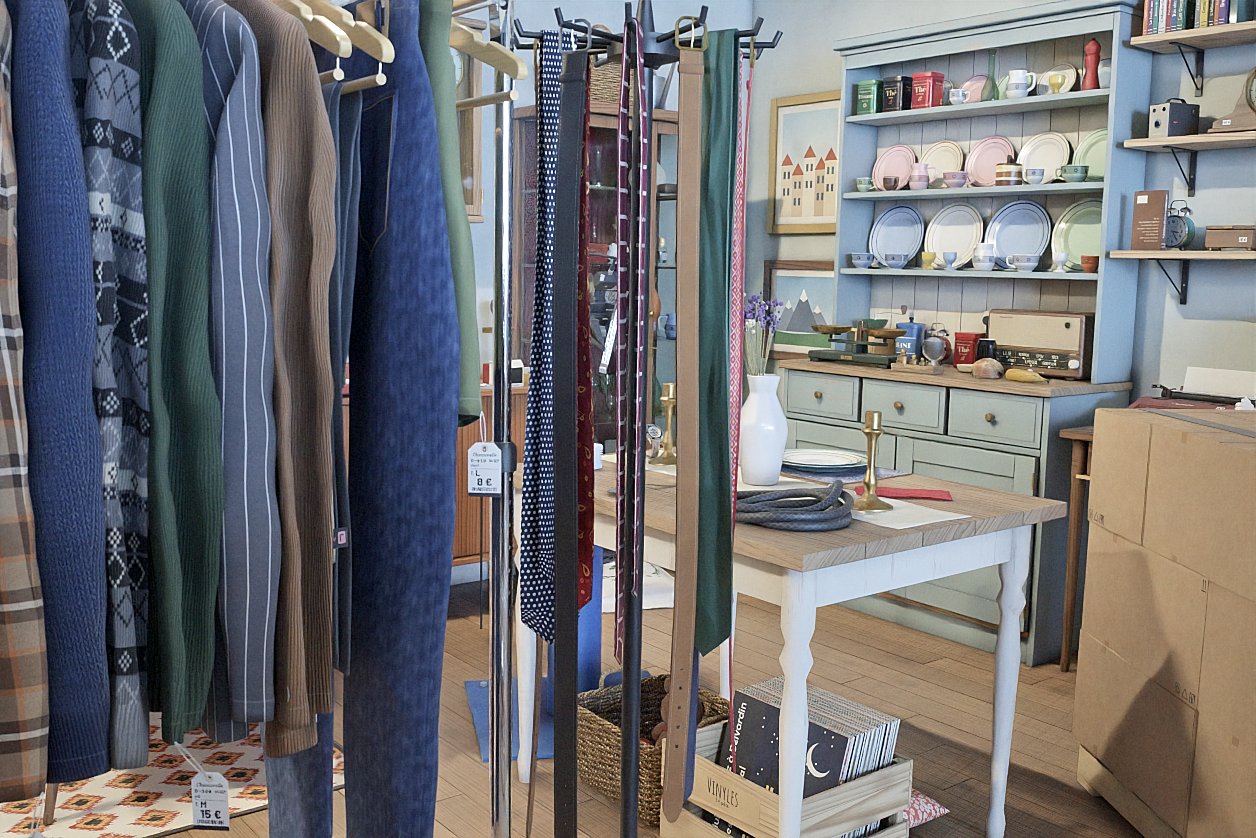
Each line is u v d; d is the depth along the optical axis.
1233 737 2.111
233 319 0.927
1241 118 3.271
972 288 4.181
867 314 4.553
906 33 4.055
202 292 0.920
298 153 0.969
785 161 4.885
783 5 4.853
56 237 0.844
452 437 1.068
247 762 2.790
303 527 1.039
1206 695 2.198
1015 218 4.017
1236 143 3.323
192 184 0.912
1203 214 3.543
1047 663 3.616
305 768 1.349
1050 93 3.848
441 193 1.046
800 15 4.782
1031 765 2.864
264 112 0.956
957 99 3.999
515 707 3.156
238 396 0.943
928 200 4.306
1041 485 3.515
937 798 2.677
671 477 2.560
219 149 0.906
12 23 0.866
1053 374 3.752
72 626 0.885
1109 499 2.600
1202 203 3.543
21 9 0.829
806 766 2.291
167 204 0.916
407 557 1.107
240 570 0.965
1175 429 2.332
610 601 4.122
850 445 4.074
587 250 1.533
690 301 1.361
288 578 0.996
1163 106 3.437
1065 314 3.705
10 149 0.819
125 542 0.947
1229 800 2.117
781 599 2.018
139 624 0.958
